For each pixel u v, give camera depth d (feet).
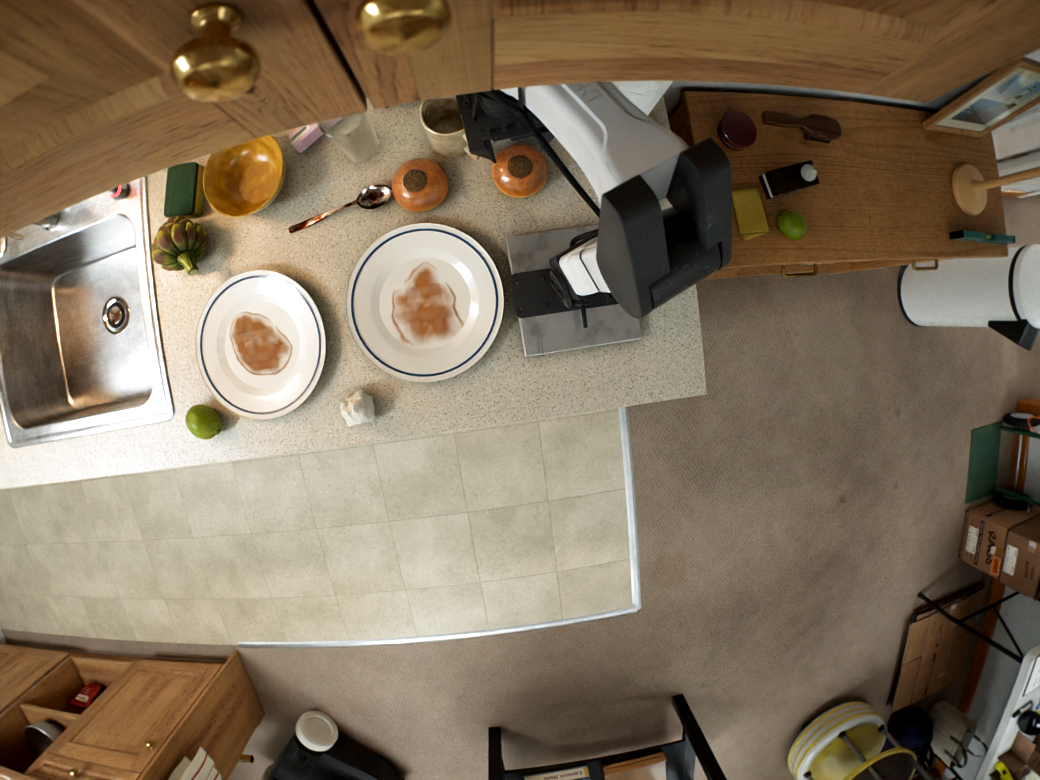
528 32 0.597
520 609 5.927
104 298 2.842
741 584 6.008
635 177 0.882
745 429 5.665
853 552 6.032
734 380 5.565
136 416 2.428
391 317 2.395
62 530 5.594
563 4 0.539
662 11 0.554
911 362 5.618
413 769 6.365
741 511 5.833
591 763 5.611
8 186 0.584
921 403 5.720
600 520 5.770
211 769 4.257
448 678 6.075
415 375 2.394
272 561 5.733
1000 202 2.800
